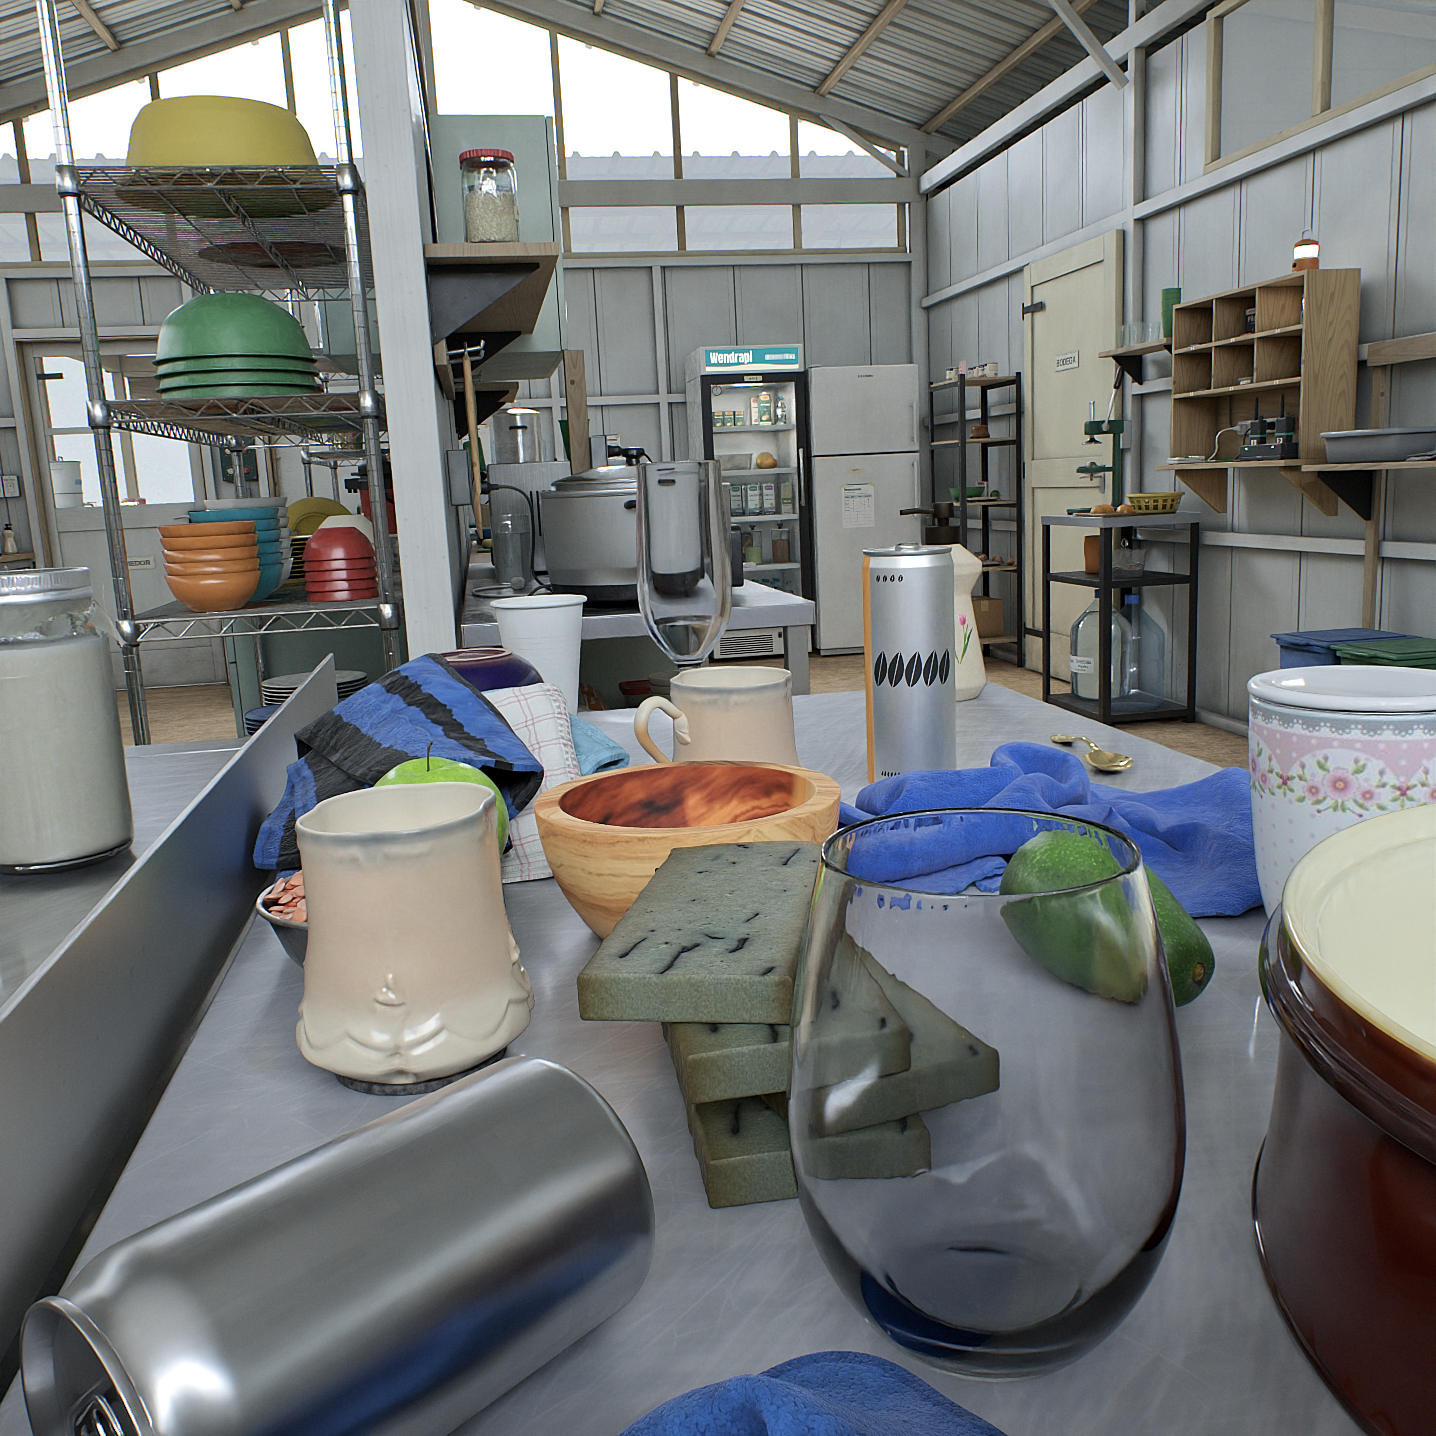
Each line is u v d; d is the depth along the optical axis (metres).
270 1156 0.406
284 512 2.593
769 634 7.933
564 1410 0.287
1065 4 5.450
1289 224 4.670
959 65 7.226
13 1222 0.342
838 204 8.259
